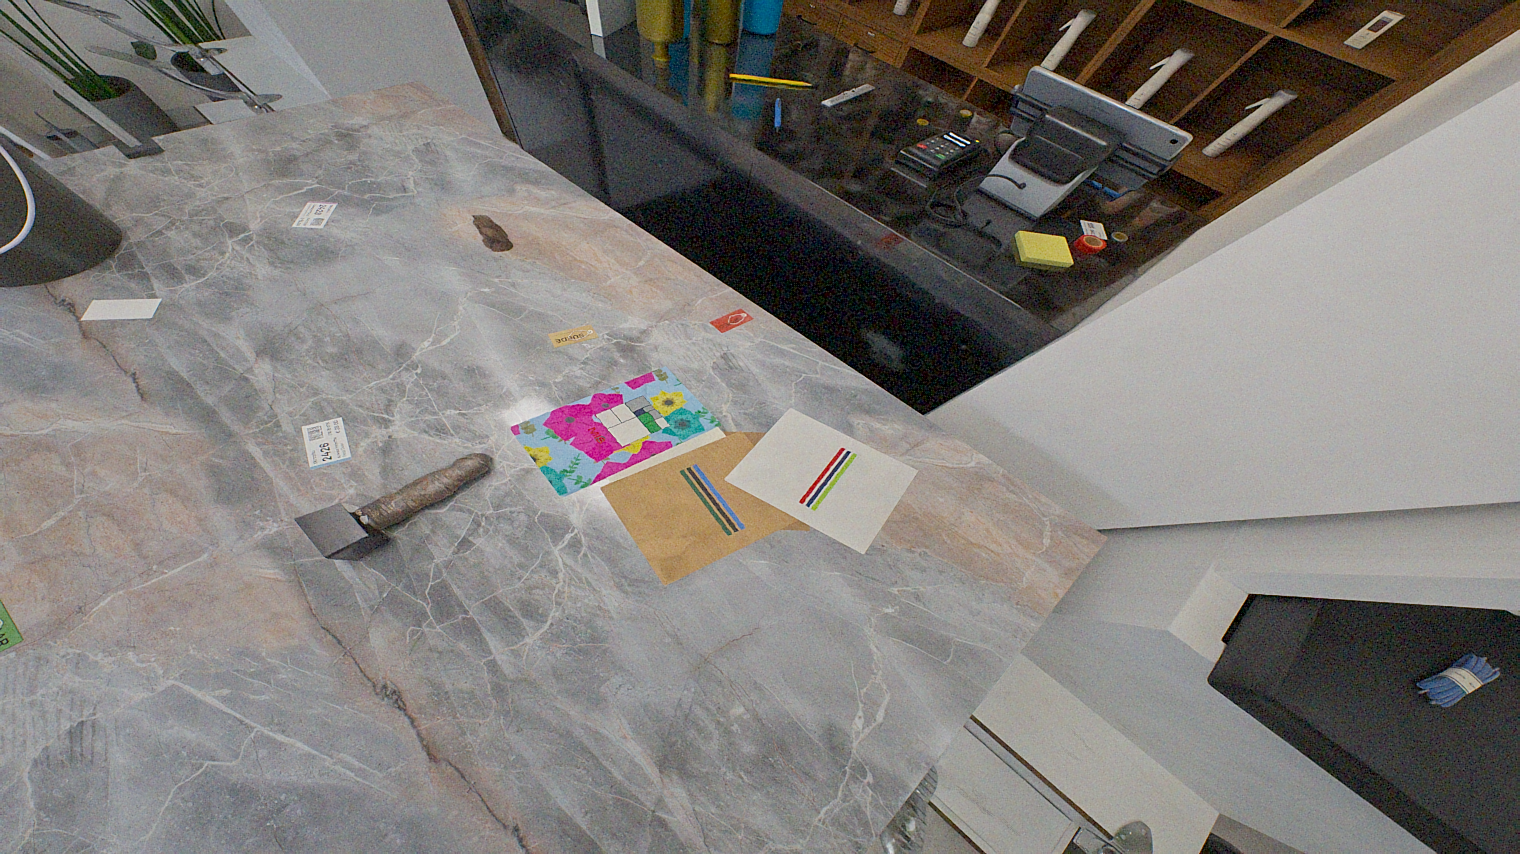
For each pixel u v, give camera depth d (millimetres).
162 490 547
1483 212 302
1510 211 295
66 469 548
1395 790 431
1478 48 821
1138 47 1451
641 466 626
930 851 1061
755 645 533
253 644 483
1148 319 490
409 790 439
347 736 454
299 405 618
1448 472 412
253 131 880
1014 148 660
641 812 450
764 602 558
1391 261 345
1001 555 620
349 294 717
